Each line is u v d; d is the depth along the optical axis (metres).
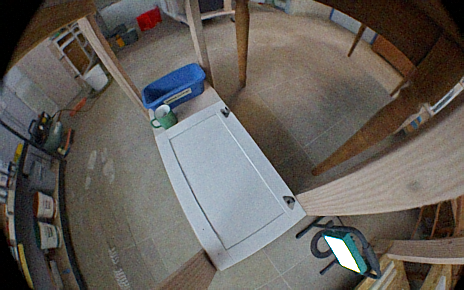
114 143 0.755
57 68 0.610
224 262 0.380
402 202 0.109
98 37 0.239
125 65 1.177
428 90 0.096
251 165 0.513
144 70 1.068
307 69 1.009
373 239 0.494
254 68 0.990
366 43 1.600
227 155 0.528
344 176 0.214
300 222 0.584
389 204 0.132
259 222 0.437
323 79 0.965
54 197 0.482
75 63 1.052
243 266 0.512
